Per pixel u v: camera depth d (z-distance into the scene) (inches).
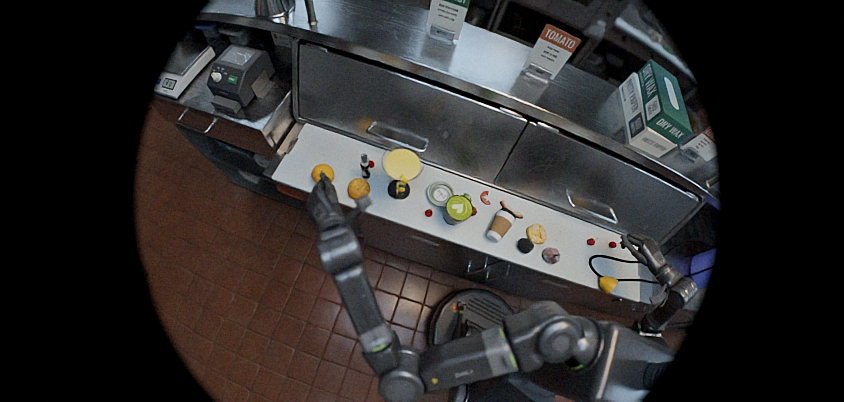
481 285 67.98
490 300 57.16
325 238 19.47
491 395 31.47
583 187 33.50
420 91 29.86
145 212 58.90
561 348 17.67
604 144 29.23
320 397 52.03
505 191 36.53
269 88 31.88
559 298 51.59
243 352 52.52
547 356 17.98
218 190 65.66
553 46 26.43
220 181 66.65
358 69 29.51
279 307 57.83
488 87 27.78
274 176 31.61
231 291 57.07
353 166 33.97
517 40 96.98
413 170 27.66
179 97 29.31
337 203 22.43
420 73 28.57
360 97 31.70
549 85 29.88
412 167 27.79
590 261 33.99
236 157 50.27
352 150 34.87
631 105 29.59
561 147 30.72
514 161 33.20
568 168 32.26
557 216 36.28
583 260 34.28
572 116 28.45
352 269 18.39
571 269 33.46
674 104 24.92
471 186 35.80
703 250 41.36
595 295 42.03
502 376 30.23
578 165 31.70
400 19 30.16
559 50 26.55
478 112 30.12
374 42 27.72
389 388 18.71
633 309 49.47
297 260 62.75
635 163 42.99
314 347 55.94
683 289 22.42
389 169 27.23
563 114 28.28
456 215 29.92
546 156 31.87
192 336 51.10
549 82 30.12
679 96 26.11
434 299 64.67
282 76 33.08
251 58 28.38
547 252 32.48
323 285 61.58
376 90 30.76
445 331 53.13
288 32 27.83
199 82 30.69
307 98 33.06
